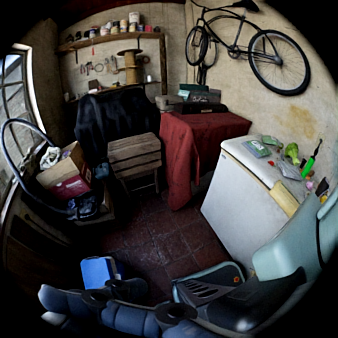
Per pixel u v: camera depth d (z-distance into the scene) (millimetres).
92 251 893
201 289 256
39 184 573
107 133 1076
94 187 828
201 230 1098
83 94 1209
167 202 1401
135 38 1037
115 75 1335
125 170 1069
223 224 873
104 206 814
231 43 703
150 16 790
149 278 743
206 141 871
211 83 1353
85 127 963
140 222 1204
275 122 736
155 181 1345
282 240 85
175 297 465
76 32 538
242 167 592
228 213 792
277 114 682
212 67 1186
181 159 854
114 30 724
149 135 1142
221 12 409
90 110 979
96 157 1199
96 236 1036
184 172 896
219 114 1072
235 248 733
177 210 1310
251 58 552
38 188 549
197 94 1151
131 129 1183
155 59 1388
